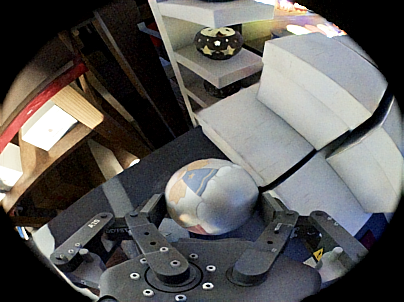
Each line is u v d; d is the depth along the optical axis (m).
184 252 0.065
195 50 0.317
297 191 0.170
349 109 0.102
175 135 1.085
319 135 0.161
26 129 0.264
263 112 0.207
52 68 0.165
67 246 0.055
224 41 0.234
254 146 0.193
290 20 0.285
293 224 0.080
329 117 0.131
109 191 0.254
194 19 0.174
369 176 0.119
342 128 0.125
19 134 0.399
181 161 0.260
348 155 0.136
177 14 0.185
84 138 0.349
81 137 0.346
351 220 0.146
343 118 0.114
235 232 0.216
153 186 0.250
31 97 0.163
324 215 0.082
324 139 0.158
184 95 0.530
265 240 0.063
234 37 0.232
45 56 0.138
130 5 0.254
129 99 1.465
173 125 0.969
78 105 0.265
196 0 0.164
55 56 0.151
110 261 0.195
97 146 0.895
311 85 0.121
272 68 0.146
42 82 0.172
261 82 0.179
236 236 0.214
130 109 1.418
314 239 0.083
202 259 0.060
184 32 0.285
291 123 0.192
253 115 0.207
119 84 1.566
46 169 0.332
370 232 0.172
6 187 0.305
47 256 0.211
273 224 0.076
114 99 0.902
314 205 0.161
